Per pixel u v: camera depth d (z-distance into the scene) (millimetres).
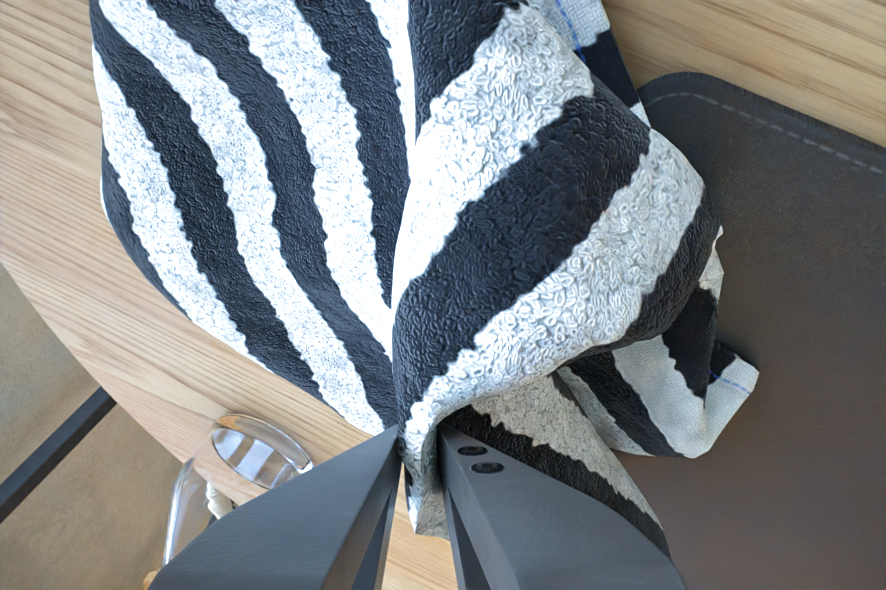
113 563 1781
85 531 1617
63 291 326
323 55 144
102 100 180
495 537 79
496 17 107
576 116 110
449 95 110
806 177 143
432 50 111
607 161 113
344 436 318
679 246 122
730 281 168
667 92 141
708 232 131
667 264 120
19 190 276
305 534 79
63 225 282
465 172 111
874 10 121
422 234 117
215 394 341
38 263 315
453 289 113
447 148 111
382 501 112
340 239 183
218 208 197
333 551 75
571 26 133
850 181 140
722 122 141
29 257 314
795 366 179
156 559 2002
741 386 182
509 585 72
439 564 385
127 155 190
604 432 210
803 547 234
